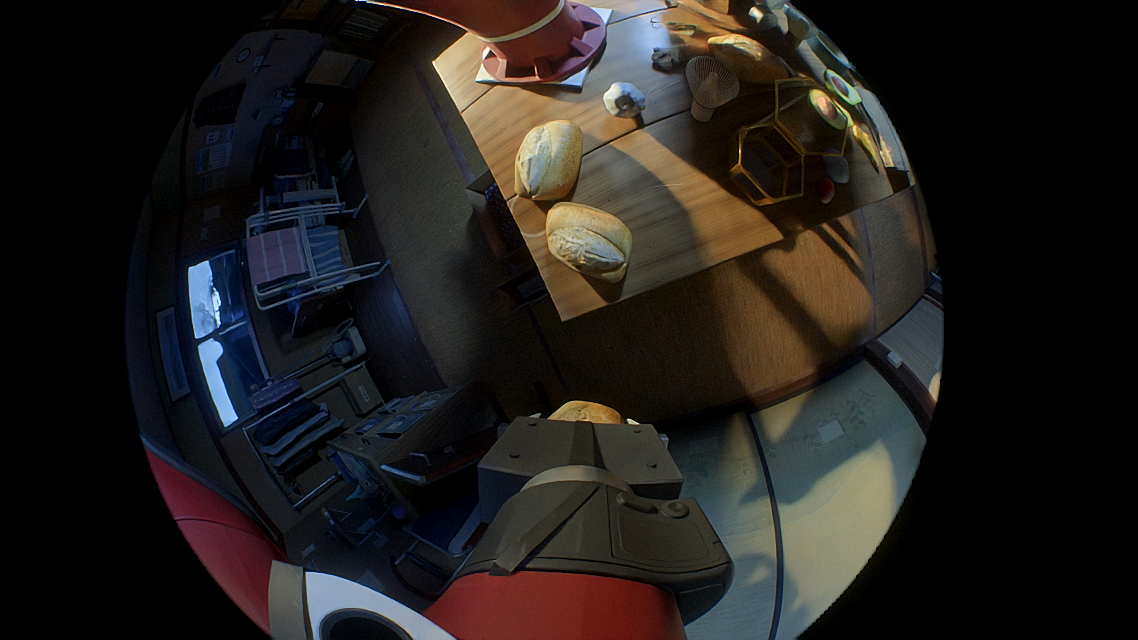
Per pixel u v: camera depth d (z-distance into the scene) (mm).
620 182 282
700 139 216
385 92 1129
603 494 84
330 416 1685
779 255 660
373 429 1348
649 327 996
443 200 1214
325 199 1774
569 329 1153
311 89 844
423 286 1464
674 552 52
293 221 1432
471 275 1286
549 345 1223
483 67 274
